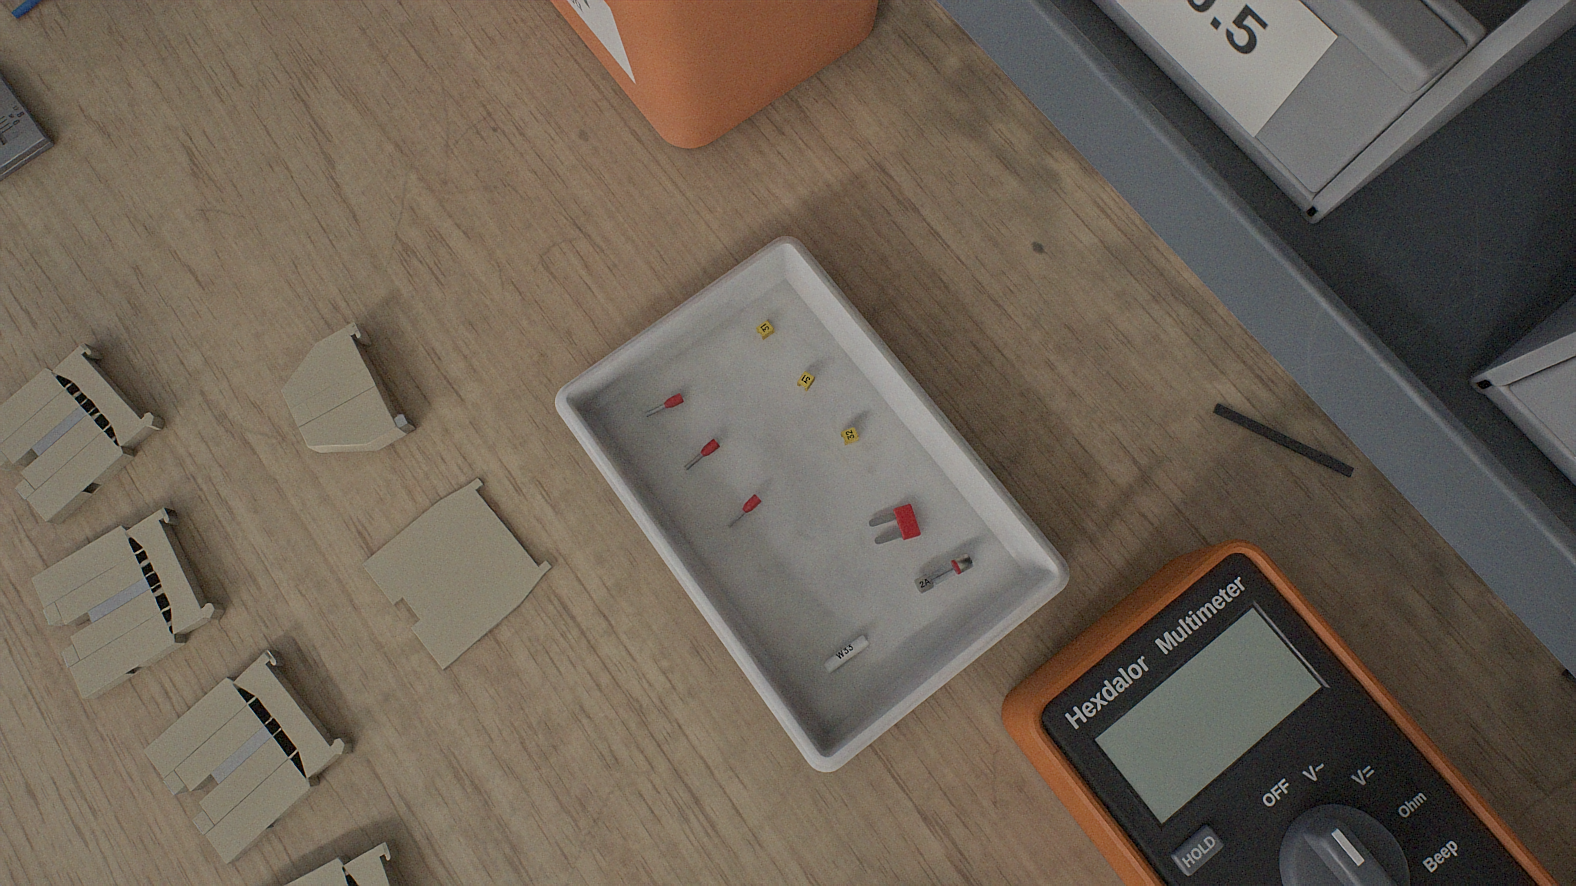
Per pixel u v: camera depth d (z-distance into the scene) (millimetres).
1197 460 331
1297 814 266
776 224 357
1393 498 327
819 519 323
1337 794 268
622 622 321
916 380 341
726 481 327
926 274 351
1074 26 139
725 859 301
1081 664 276
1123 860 271
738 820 304
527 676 317
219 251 359
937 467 327
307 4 387
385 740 312
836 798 305
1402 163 139
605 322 349
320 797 308
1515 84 142
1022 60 151
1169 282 349
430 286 354
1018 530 308
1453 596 318
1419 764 269
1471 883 261
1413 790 267
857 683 309
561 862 302
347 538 330
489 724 313
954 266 352
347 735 313
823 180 362
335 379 335
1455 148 139
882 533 322
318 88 376
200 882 302
